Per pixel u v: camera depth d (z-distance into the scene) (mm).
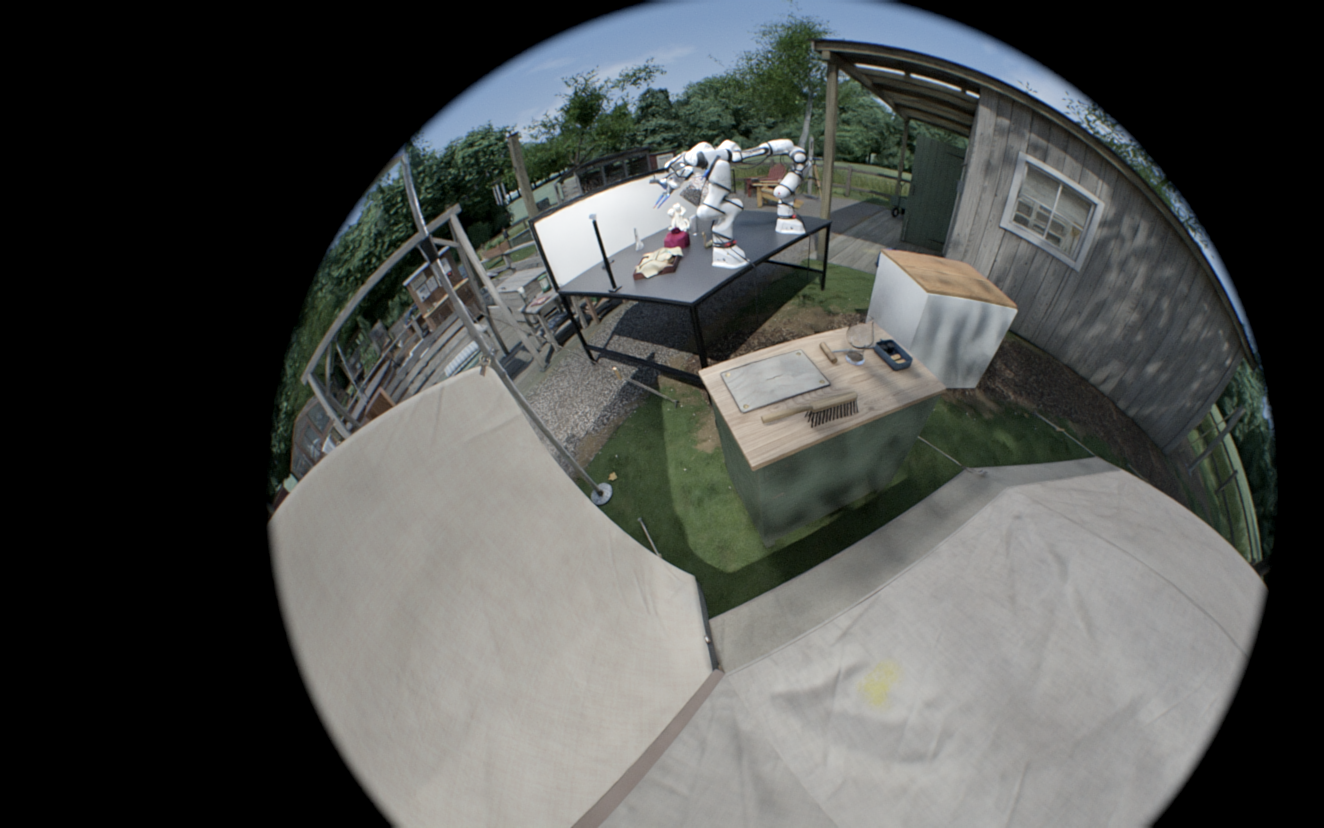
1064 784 195
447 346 1576
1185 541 404
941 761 384
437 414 462
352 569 161
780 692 655
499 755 253
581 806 258
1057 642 467
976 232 1911
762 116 22891
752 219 2013
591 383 2103
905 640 671
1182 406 1249
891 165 20216
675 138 23397
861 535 1529
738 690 688
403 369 1212
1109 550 539
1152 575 375
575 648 593
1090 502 801
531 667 465
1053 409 2008
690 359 2168
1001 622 595
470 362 1666
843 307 2525
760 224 1915
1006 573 702
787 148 1141
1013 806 225
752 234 1766
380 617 197
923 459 1738
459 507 493
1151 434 1903
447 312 2752
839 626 780
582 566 801
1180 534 448
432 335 1378
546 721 387
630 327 2450
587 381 2119
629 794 329
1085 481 963
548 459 893
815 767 460
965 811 268
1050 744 291
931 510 1076
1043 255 1639
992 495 995
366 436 235
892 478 1513
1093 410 2066
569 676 519
